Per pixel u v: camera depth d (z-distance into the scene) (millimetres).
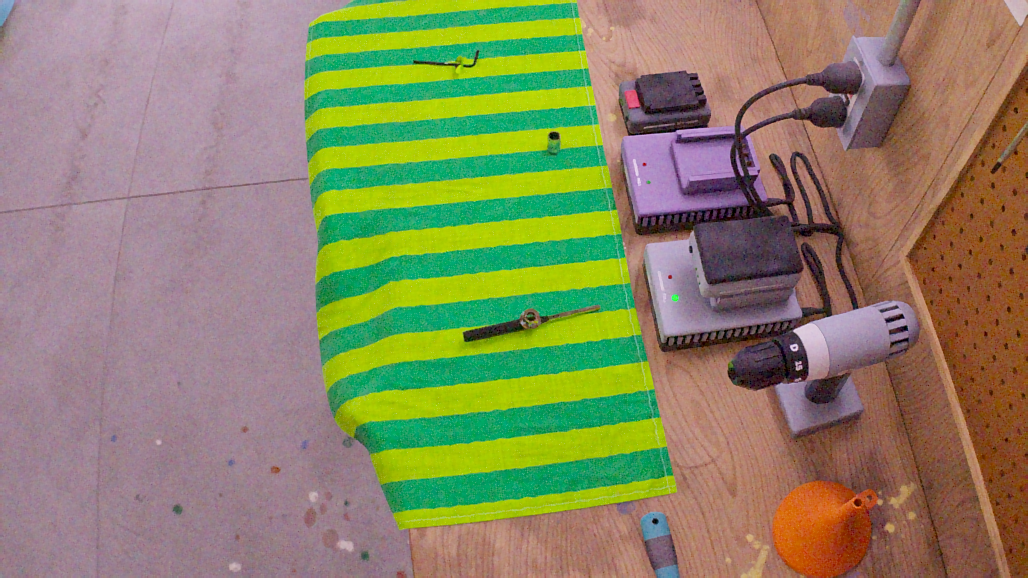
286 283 1984
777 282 952
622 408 962
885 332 822
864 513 881
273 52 2414
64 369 1764
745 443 949
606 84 1243
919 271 877
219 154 2184
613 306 1037
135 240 2001
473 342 993
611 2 1345
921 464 936
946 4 807
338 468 1737
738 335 1000
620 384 979
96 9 2482
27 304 1846
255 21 2484
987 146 725
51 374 1750
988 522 733
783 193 1158
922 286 872
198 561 1561
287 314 1937
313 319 1938
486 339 996
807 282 1080
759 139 1209
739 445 948
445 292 1027
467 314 1013
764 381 800
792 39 1245
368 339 1007
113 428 1703
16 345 1775
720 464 933
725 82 1266
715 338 995
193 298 1929
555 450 926
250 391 1812
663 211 1058
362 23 1274
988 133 720
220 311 1919
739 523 893
